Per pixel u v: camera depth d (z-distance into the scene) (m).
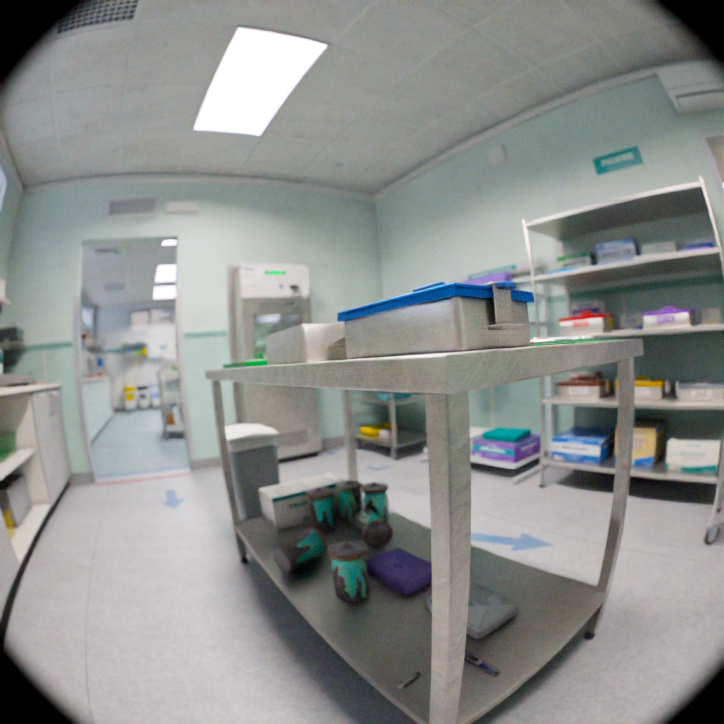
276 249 3.583
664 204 1.472
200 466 3.132
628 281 2.011
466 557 0.420
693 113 1.231
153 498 2.338
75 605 0.907
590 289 2.265
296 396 3.383
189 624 1.010
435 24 1.492
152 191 2.874
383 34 1.600
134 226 2.803
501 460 2.468
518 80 1.992
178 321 3.065
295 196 3.690
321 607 0.925
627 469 0.748
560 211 2.367
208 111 2.145
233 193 3.325
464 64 1.883
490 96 2.250
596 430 2.121
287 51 1.670
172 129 2.256
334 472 2.993
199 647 0.888
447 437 0.403
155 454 3.732
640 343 0.740
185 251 3.089
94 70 1.219
